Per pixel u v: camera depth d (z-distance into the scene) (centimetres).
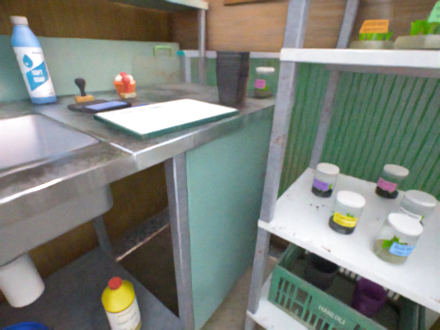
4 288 49.6
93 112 59.1
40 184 29.2
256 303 79.4
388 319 81.1
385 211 68.6
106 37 93.1
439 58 32.1
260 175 93.0
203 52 105.0
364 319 62.5
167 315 83.0
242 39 96.2
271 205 59.8
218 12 98.3
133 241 139.9
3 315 81.8
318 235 59.0
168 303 105.8
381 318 81.4
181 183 55.2
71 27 82.9
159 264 124.8
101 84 91.1
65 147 53.9
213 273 85.3
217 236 78.7
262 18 88.4
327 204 71.1
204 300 86.2
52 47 75.4
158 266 123.7
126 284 70.3
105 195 46.7
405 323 74.2
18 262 49.2
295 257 99.6
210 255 78.8
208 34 105.0
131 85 81.7
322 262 87.0
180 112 58.2
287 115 49.1
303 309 76.2
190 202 60.2
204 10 98.1
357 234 59.6
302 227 61.6
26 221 36.7
